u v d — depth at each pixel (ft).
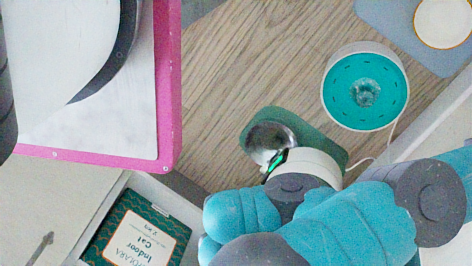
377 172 0.378
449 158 0.373
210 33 4.426
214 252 0.511
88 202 3.855
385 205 0.339
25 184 3.630
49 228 3.498
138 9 1.296
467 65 4.197
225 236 0.477
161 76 1.499
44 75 1.157
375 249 0.329
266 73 4.504
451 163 0.370
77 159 1.671
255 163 4.905
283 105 4.607
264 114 4.650
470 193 0.363
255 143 4.742
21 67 1.111
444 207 0.351
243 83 4.578
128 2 1.288
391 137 4.579
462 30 3.999
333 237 0.326
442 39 4.064
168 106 1.537
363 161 4.722
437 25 4.068
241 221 0.473
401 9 4.084
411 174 0.347
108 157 1.649
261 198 0.480
